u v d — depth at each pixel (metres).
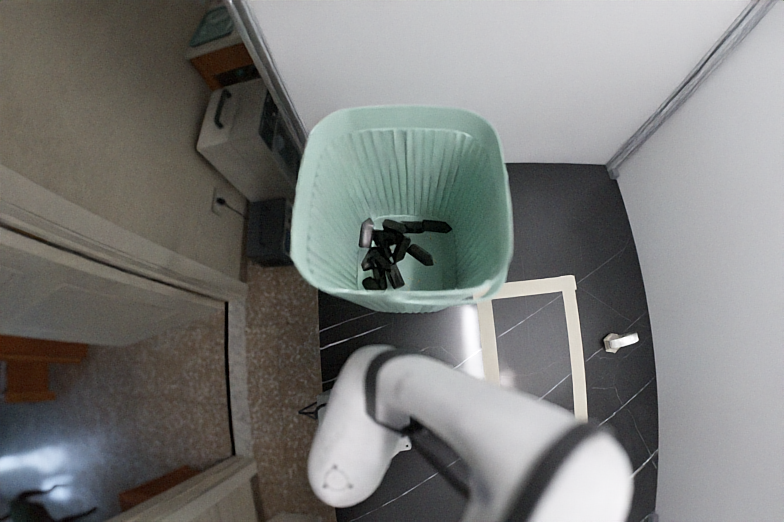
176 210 0.959
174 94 0.880
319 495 0.247
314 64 0.349
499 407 0.155
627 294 0.561
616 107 0.438
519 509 0.109
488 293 0.338
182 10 0.802
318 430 0.274
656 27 0.264
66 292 0.670
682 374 0.444
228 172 1.194
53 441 1.234
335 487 0.242
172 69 0.839
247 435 1.316
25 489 1.104
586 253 0.581
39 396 1.174
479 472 0.140
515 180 0.618
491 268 0.324
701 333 0.402
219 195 1.251
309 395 1.364
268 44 0.303
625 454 0.487
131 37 0.596
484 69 0.380
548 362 0.536
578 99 0.430
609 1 0.246
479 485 0.137
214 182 1.218
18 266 0.448
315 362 1.399
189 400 1.350
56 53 0.361
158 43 0.728
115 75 0.578
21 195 0.348
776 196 0.238
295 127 0.448
